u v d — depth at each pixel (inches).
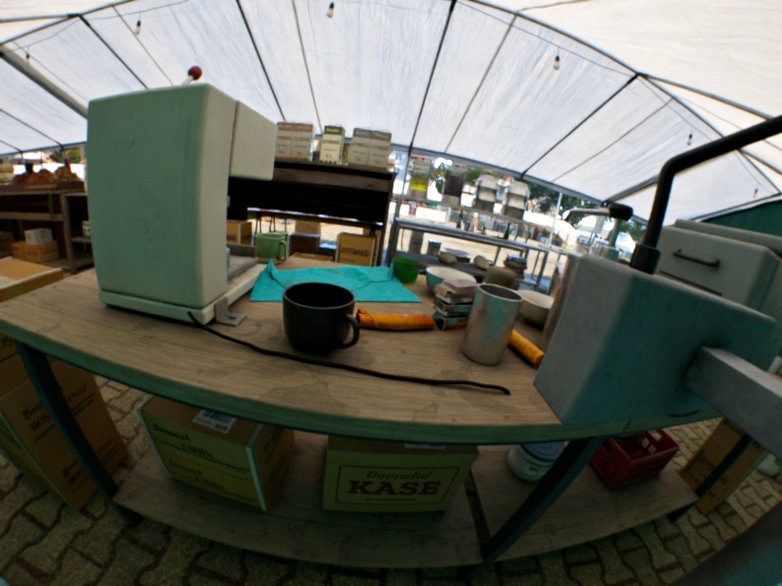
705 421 53.20
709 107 51.32
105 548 17.03
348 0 65.64
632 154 108.19
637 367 6.35
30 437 14.82
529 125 116.12
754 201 94.10
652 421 12.65
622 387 6.59
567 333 7.63
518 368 16.58
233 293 18.00
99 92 92.36
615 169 126.58
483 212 110.89
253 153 16.87
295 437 34.89
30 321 10.12
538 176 163.43
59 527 16.07
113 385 40.58
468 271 100.46
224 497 23.89
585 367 6.59
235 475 21.88
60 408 14.26
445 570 25.29
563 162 139.66
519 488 30.73
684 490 26.65
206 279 14.24
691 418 13.22
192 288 13.76
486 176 108.27
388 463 22.95
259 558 23.33
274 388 11.64
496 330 15.62
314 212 113.65
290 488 27.34
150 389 10.64
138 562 17.54
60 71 70.47
